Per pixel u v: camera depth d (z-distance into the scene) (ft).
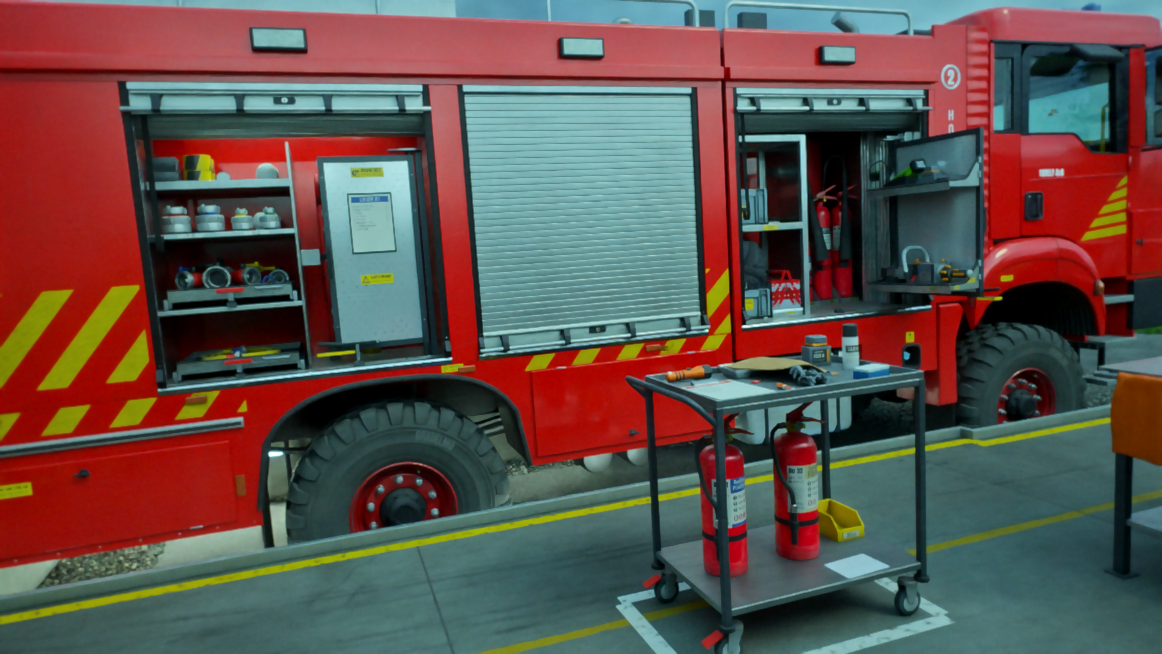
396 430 12.295
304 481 11.936
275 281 12.253
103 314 10.667
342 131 11.890
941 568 9.706
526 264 12.724
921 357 15.671
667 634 8.507
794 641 8.191
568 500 12.812
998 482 12.760
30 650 9.081
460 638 8.713
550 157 12.705
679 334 13.729
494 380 12.660
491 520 12.387
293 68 11.065
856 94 14.599
